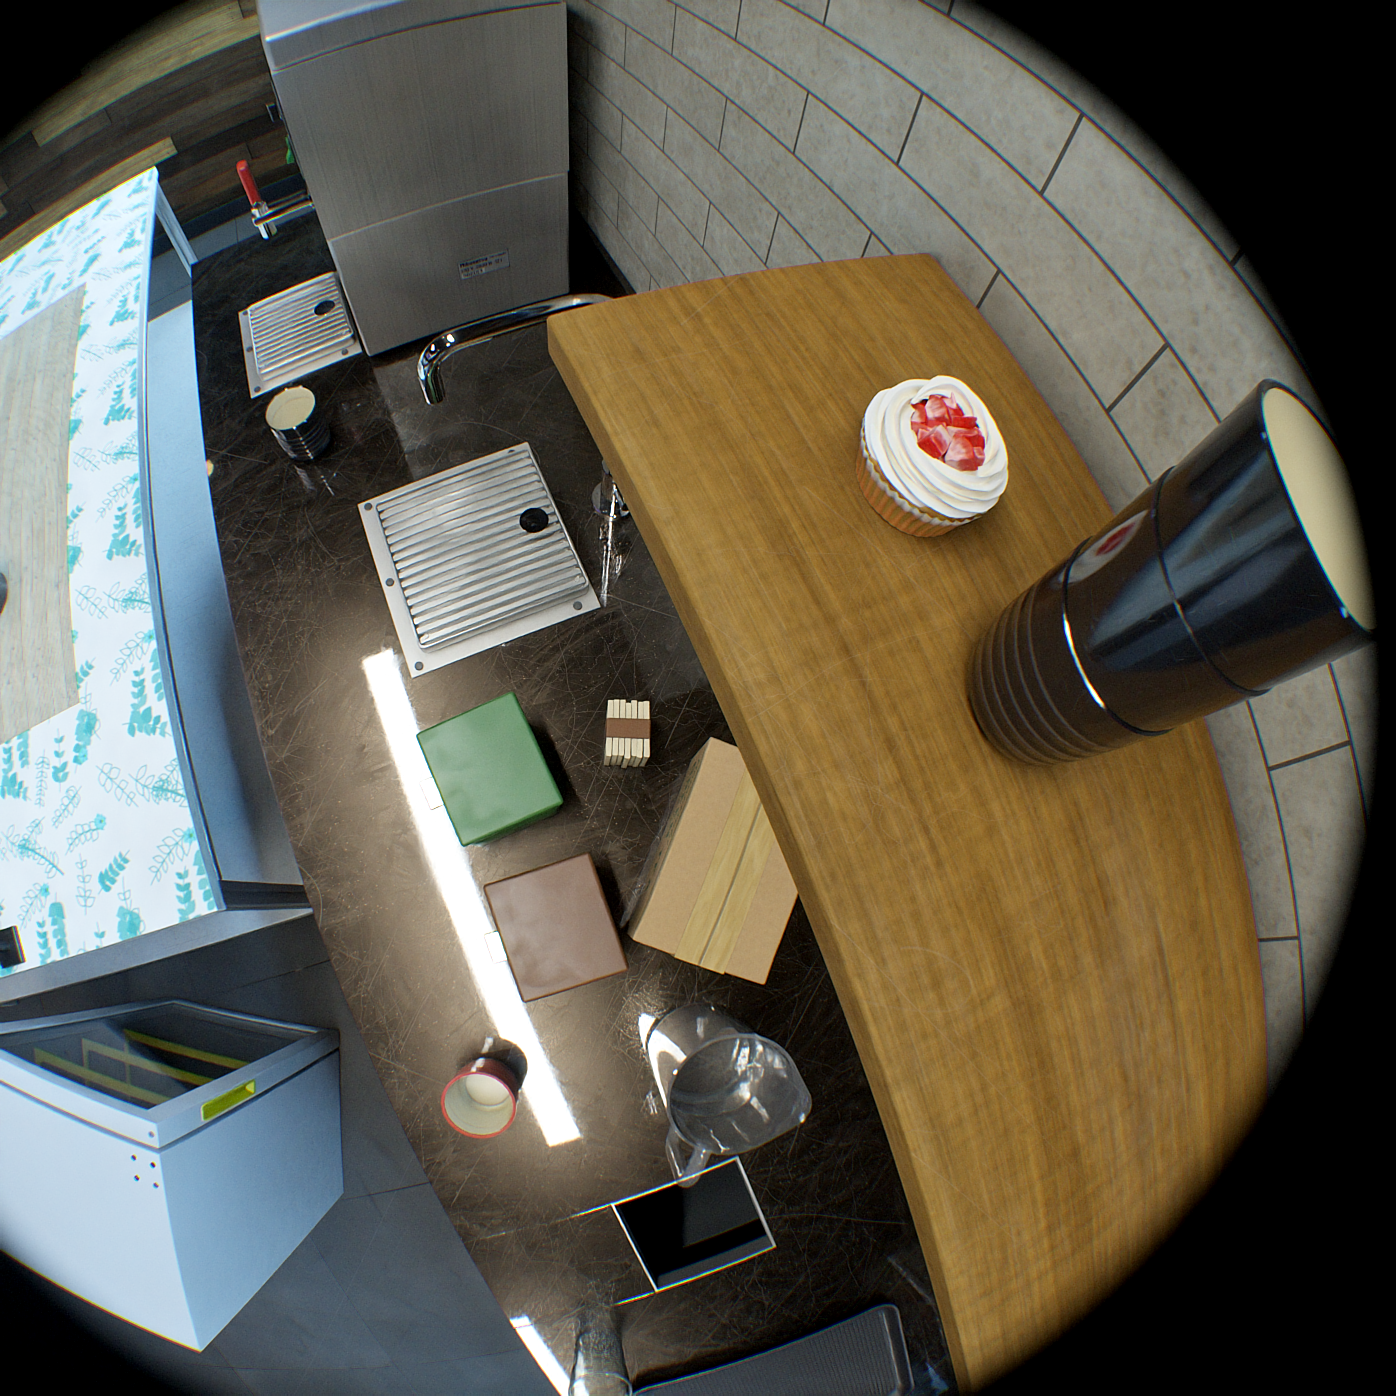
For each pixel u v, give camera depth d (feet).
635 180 2.204
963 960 0.815
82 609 3.139
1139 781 0.867
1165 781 0.866
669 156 1.884
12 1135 2.261
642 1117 2.289
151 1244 2.173
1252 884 0.808
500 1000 2.403
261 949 5.224
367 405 2.999
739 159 1.555
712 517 0.965
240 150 6.360
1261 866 0.781
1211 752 0.875
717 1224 2.848
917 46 0.765
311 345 3.028
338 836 2.544
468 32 1.556
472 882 2.506
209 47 4.578
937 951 0.820
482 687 2.677
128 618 3.120
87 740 2.970
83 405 3.488
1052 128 0.646
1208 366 0.635
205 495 5.375
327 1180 4.353
